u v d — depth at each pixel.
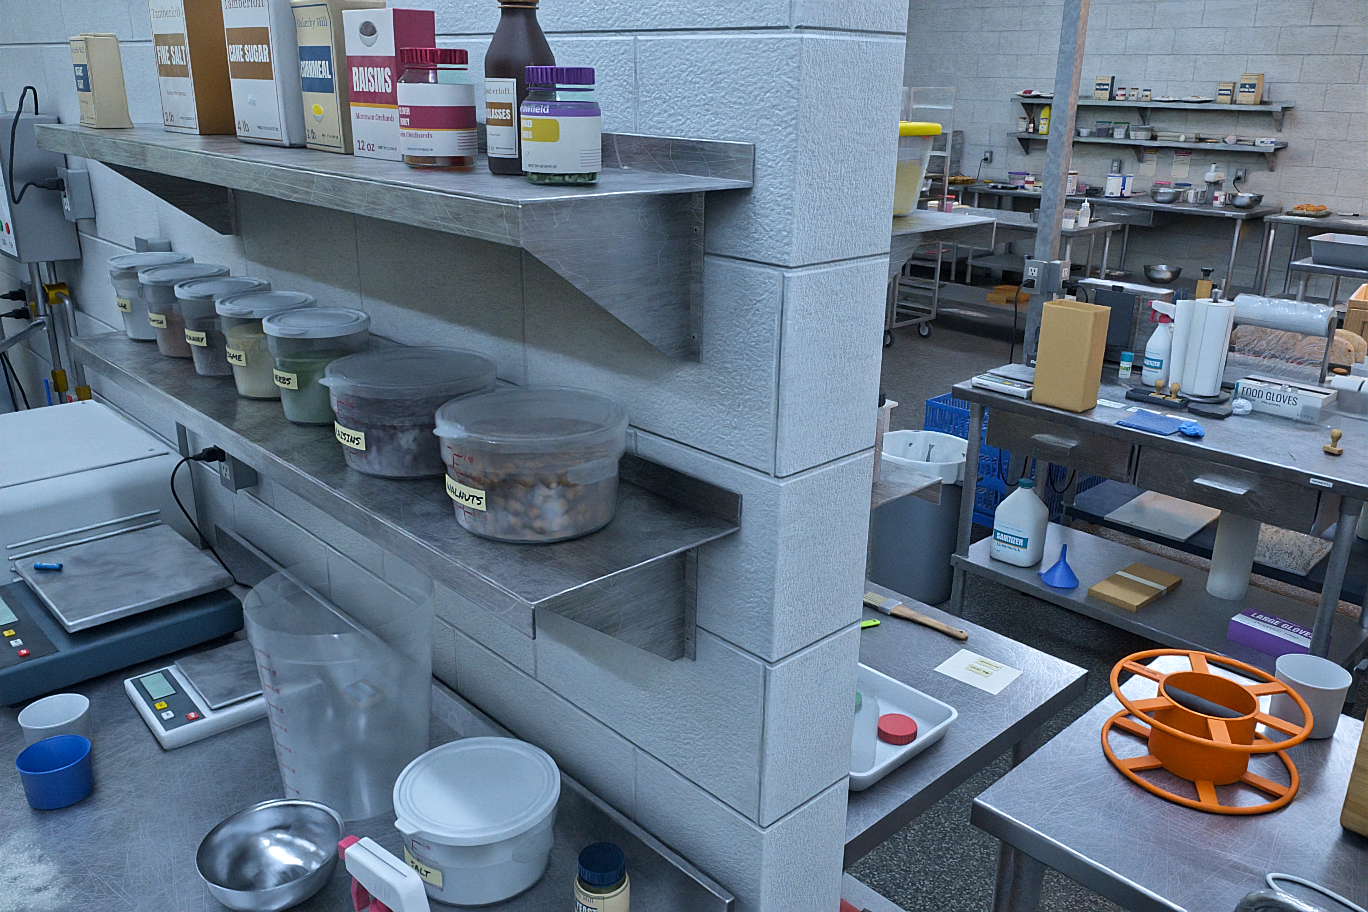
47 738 1.437
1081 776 1.511
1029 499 3.520
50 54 2.403
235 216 1.860
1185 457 2.972
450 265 1.402
